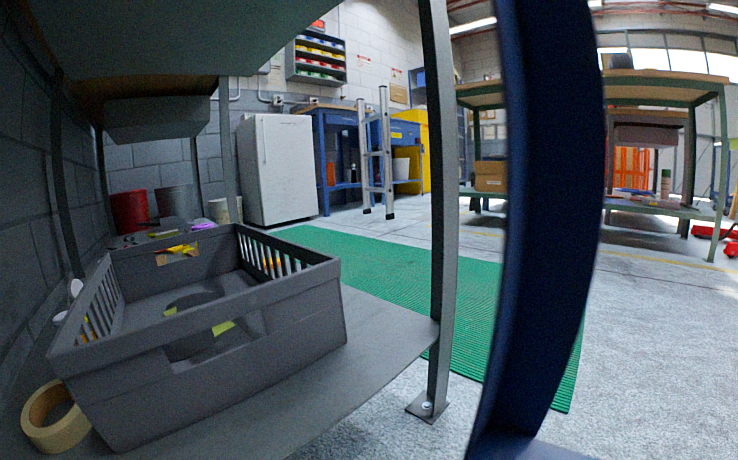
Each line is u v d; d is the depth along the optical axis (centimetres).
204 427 17.5
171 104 84.3
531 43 9.5
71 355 9.8
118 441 11.6
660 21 196.1
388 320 37.0
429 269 97.9
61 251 46.8
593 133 8.8
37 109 31.1
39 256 32.8
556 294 11.4
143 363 14.6
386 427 35.2
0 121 15.2
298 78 219.4
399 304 74.2
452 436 32.2
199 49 39.2
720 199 57.0
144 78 66.8
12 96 17.7
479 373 44.5
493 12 7.4
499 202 249.4
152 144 146.5
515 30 8.9
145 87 74.3
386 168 184.6
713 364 24.1
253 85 198.1
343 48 243.7
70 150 60.8
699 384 22.6
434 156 31.3
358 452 30.7
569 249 10.6
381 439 33.0
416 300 75.8
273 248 41.3
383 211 229.8
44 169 38.9
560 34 8.4
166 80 75.4
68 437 9.1
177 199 143.3
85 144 81.1
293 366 26.2
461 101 165.3
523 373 13.2
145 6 20.9
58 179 41.8
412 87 349.6
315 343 28.3
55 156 39.9
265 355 23.5
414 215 204.8
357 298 44.1
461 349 52.4
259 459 15.4
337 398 23.0
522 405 13.5
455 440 31.4
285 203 187.6
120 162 130.5
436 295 35.6
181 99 87.1
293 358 26.1
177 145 161.3
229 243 55.3
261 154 168.0
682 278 59.8
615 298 60.6
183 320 17.1
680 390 24.2
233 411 20.1
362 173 213.0
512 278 10.6
